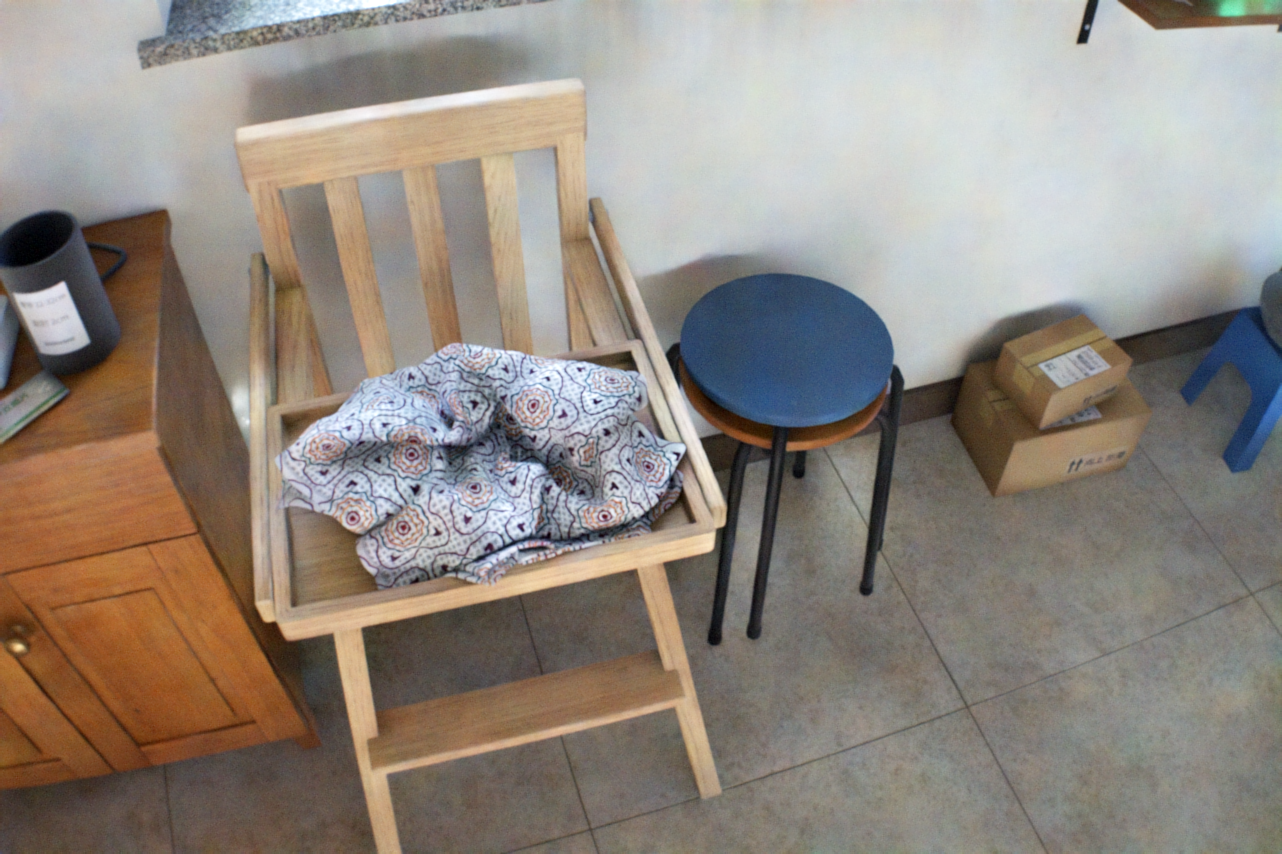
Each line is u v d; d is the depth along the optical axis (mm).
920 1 1358
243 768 1423
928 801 1476
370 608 820
